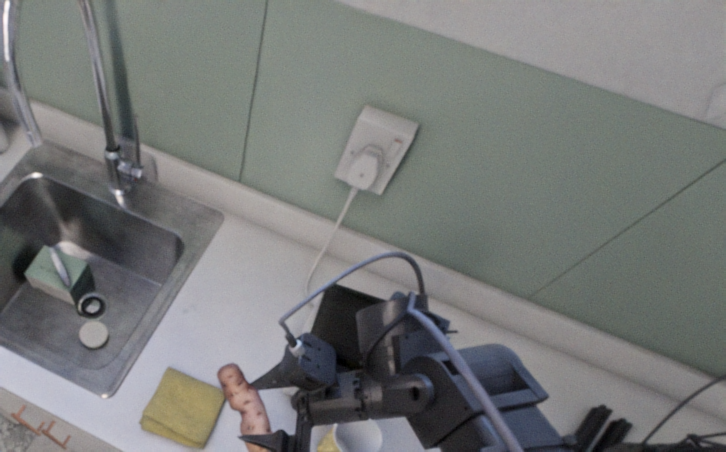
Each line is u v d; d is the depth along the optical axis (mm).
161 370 667
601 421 625
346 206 603
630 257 520
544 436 235
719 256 476
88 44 547
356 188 569
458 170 527
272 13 476
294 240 747
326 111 541
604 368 670
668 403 657
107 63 630
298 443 401
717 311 527
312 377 325
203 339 684
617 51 380
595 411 637
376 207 626
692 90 379
